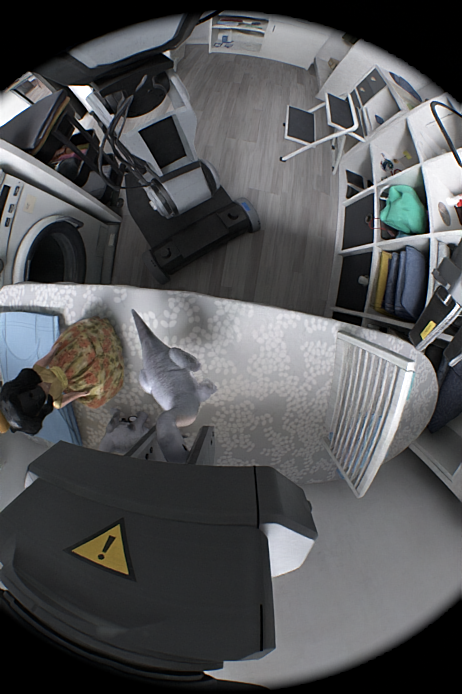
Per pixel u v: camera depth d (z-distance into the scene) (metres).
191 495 0.052
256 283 1.136
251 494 0.052
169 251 0.852
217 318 0.287
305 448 0.364
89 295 0.265
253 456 0.360
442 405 0.398
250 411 0.331
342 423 0.288
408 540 0.204
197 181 0.424
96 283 1.006
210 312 0.284
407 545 0.192
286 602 0.149
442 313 0.109
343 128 0.477
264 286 1.143
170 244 0.861
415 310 0.593
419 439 0.456
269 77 0.600
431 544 0.157
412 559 0.149
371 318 0.782
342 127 0.475
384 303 0.740
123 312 0.276
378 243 0.710
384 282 0.731
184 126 0.256
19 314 0.241
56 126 0.226
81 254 0.744
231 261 1.096
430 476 0.385
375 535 0.253
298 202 1.004
